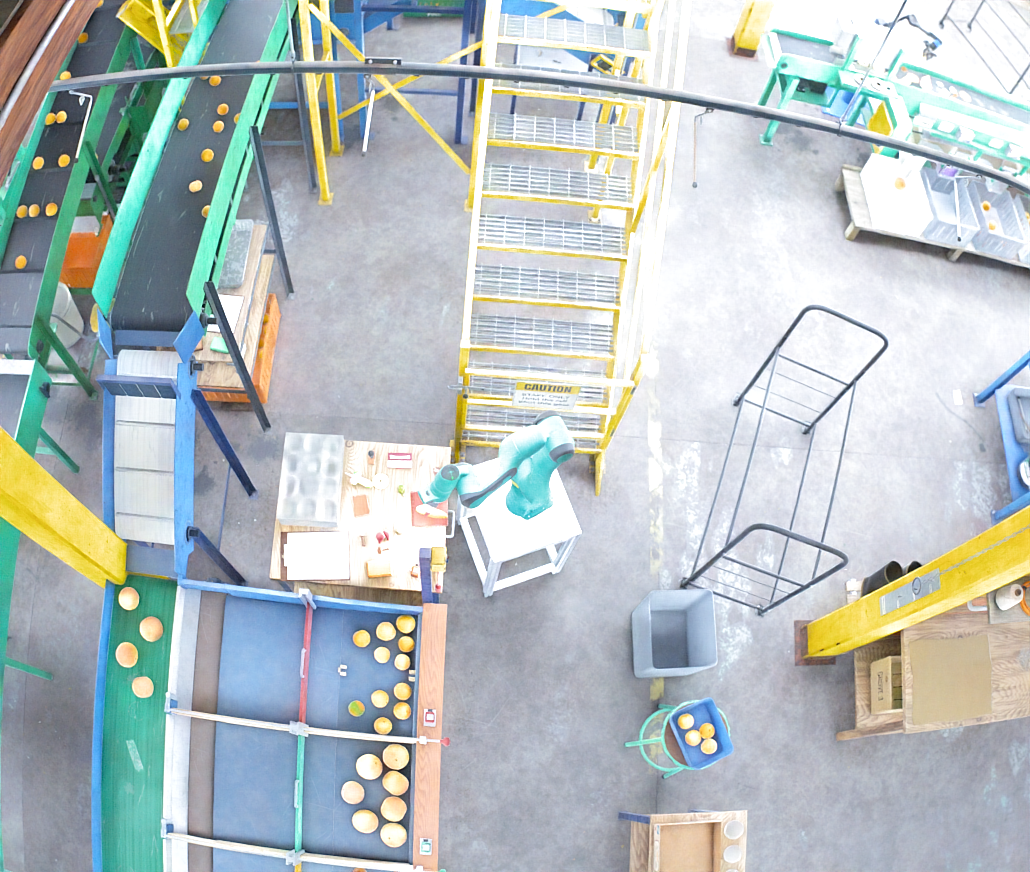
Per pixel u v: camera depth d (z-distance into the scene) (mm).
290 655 3466
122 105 4715
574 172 4282
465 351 3773
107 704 3191
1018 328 5775
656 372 5220
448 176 5614
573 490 4879
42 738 3931
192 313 3204
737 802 4297
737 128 6115
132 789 3066
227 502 4617
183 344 3230
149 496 3400
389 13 4614
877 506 5057
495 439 4941
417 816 3220
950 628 3900
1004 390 5222
